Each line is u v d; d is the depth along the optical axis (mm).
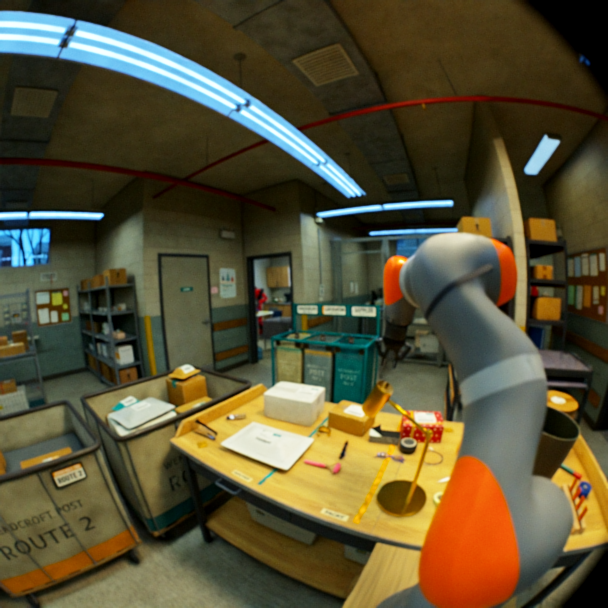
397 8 563
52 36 380
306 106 1990
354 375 2533
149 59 805
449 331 288
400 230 5313
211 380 2004
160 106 1824
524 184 2328
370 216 6378
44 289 3972
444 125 1801
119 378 3593
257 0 566
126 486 1111
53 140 1800
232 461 961
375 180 3855
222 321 4690
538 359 182
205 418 1272
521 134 1272
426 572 141
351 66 1039
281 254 4478
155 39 955
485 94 1033
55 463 739
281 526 1089
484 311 244
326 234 4980
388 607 223
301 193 4167
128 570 895
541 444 343
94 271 4838
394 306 715
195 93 1173
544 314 1263
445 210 4911
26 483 620
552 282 1129
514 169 2059
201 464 970
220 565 1039
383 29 805
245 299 5145
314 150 2080
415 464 780
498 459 158
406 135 2244
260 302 8151
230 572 988
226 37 1052
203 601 767
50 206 3593
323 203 4879
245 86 1680
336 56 961
